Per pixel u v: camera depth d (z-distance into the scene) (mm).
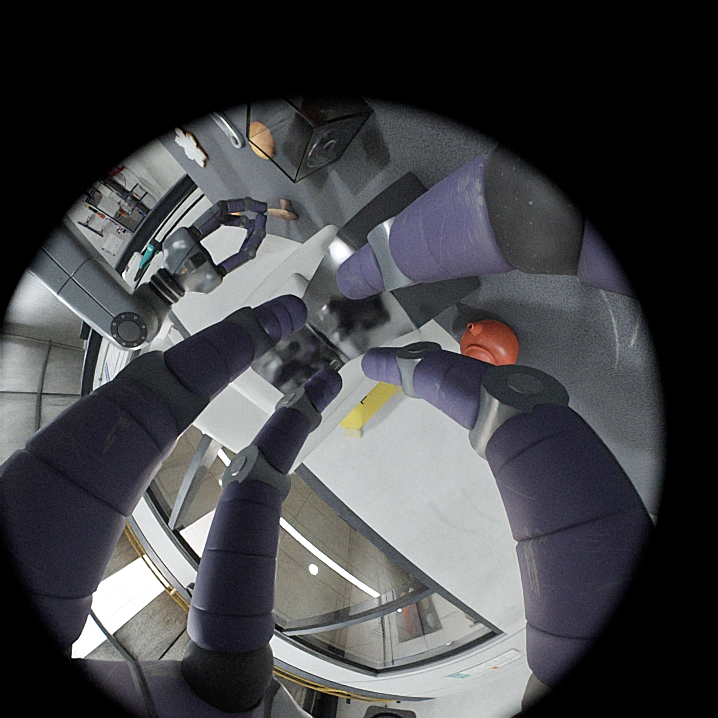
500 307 100
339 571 1801
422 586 361
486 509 263
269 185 98
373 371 73
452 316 169
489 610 270
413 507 300
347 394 176
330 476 329
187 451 1569
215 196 134
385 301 104
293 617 979
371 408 293
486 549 268
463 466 269
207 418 159
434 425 275
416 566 332
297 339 135
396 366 60
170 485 1139
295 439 65
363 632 1151
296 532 1906
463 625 1152
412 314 108
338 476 326
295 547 1734
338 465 323
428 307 106
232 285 326
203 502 1315
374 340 132
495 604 263
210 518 1252
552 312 53
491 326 109
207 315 353
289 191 105
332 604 1323
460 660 311
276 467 57
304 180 81
